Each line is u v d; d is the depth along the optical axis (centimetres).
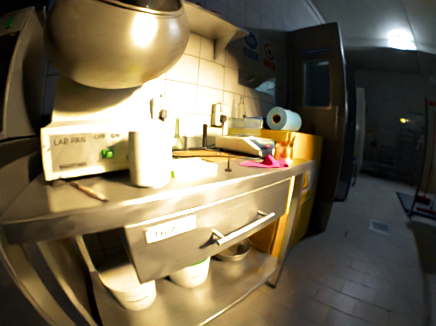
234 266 81.5
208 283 69.0
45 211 14.8
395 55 230.3
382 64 309.0
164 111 75.2
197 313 51.7
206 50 89.8
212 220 35.9
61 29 14.0
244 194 41.5
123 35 20.7
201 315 50.9
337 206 204.5
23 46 14.5
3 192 13.3
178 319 47.6
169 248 29.7
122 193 25.1
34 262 13.5
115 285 42.9
